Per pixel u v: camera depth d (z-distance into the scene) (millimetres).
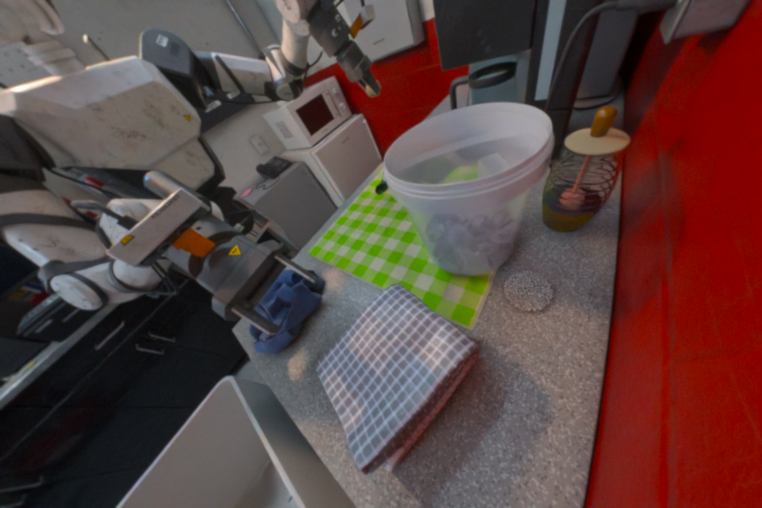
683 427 107
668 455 110
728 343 99
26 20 280
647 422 132
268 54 560
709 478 87
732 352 96
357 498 208
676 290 147
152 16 891
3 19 260
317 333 358
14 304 842
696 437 99
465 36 325
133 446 1038
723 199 129
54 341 745
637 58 457
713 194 138
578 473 169
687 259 146
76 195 869
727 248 116
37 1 284
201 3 999
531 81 329
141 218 242
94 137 335
